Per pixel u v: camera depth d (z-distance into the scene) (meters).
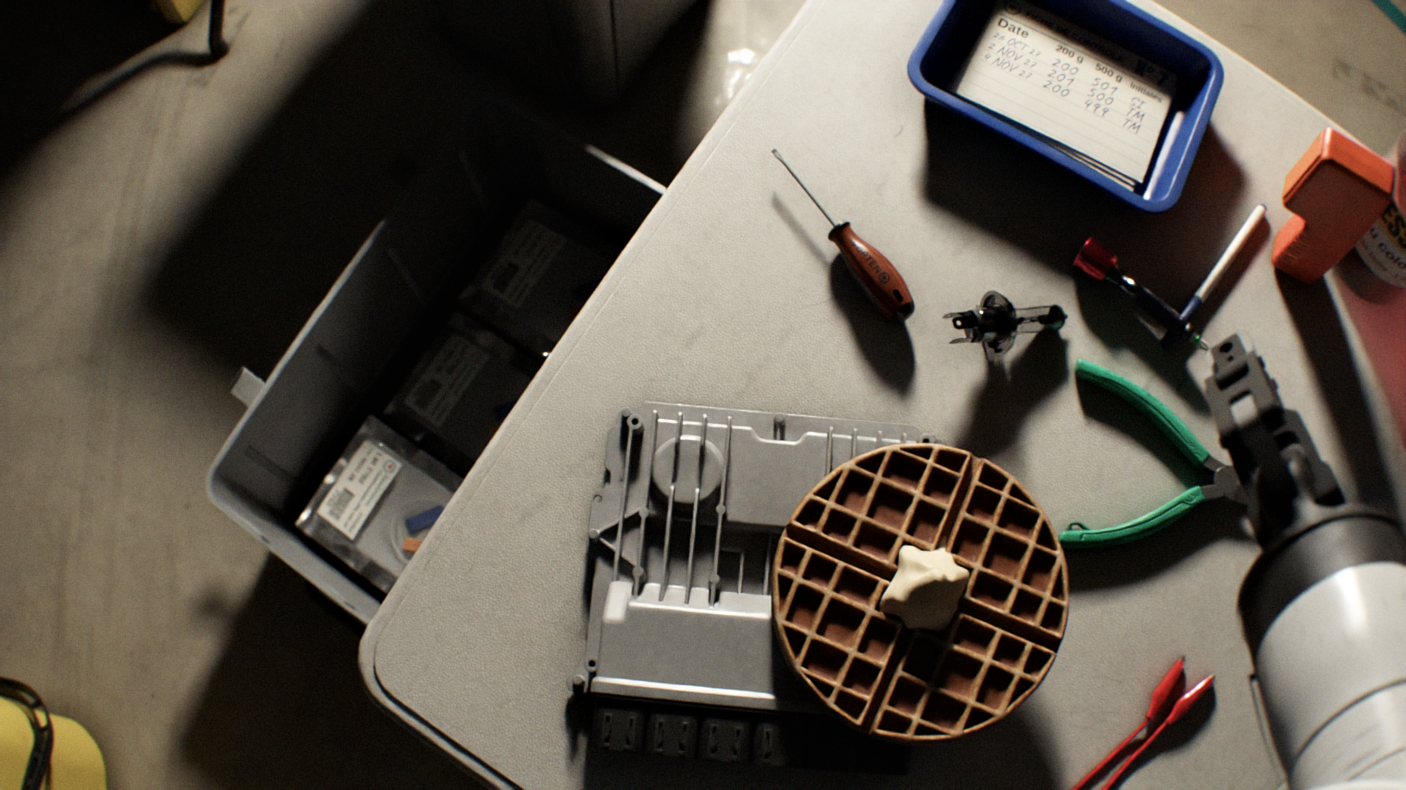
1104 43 0.840
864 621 0.679
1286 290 0.794
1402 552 0.353
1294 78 1.679
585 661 0.697
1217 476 0.747
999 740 0.716
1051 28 0.843
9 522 1.520
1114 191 0.777
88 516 1.521
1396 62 1.696
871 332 0.789
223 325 1.594
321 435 1.476
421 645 0.739
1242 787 0.700
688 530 0.740
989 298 0.775
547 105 1.674
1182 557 0.744
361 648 0.742
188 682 1.458
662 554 0.737
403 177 1.414
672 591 0.719
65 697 1.449
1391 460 0.757
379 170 1.653
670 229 0.812
